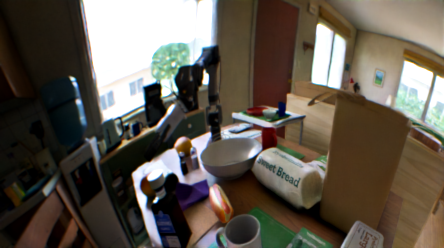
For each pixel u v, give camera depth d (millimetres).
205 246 405
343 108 358
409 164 1162
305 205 495
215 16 1050
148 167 611
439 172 1050
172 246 353
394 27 2472
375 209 437
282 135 3009
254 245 324
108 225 738
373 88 4052
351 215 486
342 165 429
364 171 407
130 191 916
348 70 4019
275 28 1765
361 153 390
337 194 477
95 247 360
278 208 553
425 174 1120
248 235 386
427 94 3352
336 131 393
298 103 1430
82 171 434
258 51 1769
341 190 465
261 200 566
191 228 428
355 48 3728
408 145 1106
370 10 2114
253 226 368
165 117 334
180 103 373
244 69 1744
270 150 568
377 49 3460
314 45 2560
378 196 417
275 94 2422
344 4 2154
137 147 980
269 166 530
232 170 543
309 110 1409
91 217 560
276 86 2355
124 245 935
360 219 477
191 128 1257
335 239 506
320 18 2288
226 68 1528
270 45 1868
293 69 2453
